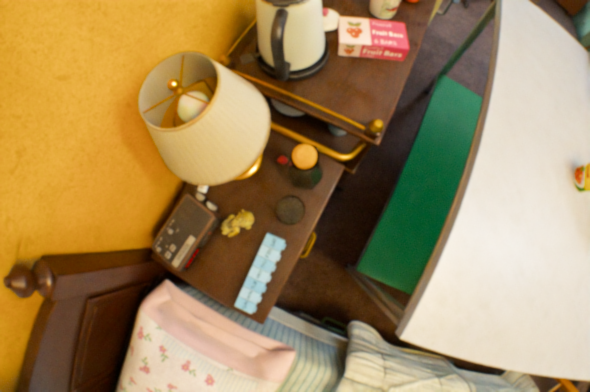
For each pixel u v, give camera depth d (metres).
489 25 1.596
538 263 0.432
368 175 1.341
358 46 0.565
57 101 0.272
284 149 0.721
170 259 0.601
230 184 0.701
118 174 0.483
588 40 1.520
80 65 0.284
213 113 0.346
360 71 0.596
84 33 0.261
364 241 1.273
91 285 0.405
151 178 0.610
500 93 0.513
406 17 0.638
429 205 1.081
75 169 0.360
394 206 1.080
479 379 0.835
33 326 0.293
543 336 0.392
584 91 0.533
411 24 0.633
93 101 0.344
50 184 0.311
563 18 1.730
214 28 0.554
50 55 0.223
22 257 0.268
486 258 0.438
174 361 0.517
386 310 0.555
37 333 0.271
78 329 0.403
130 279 0.554
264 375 0.565
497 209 0.458
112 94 0.378
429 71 1.478
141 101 0.349
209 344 0.602
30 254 0.288
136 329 0.548
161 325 0.580
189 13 0.450
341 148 0.879
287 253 0.665
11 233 0.239
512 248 0.441
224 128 0.376
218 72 0.342
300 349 0.705
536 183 0.469
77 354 0.393
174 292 0.673
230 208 0.688
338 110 0.574
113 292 0.518
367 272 1.024
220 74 0.350
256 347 0.632
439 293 0.426
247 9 0.629
